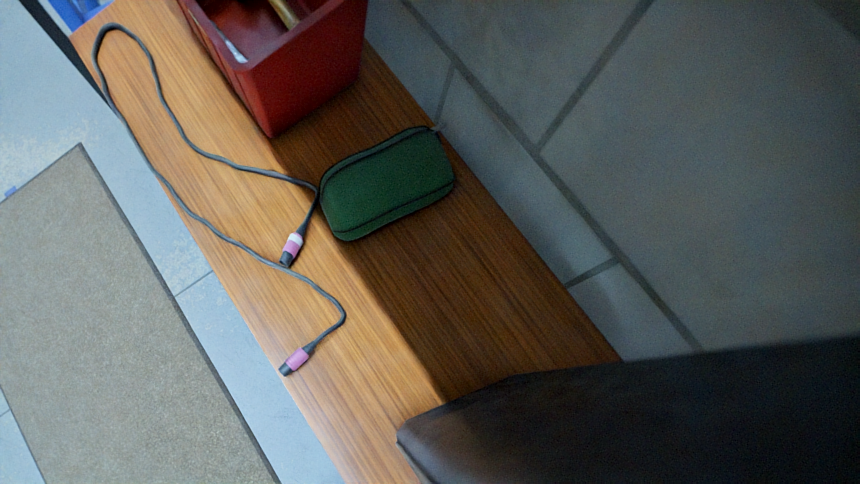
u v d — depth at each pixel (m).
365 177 0.432
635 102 0.308
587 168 0.381
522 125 0.423
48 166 0.796
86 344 0.744
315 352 0.475
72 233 0.772
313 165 0.498
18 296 0.778
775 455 0.087
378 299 0.469
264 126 0.483
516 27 0.362
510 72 0.397
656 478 0.099
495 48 0.396
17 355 0.766
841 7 0.197
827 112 0.221
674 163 0.308
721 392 0.134
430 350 0.454
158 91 0.534
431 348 0.454
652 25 0.269
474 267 0.455
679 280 0.363
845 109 0.214
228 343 0.706
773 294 0.300
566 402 0.211
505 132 0.450
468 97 0.471
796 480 0.076
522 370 0.437
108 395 0.727
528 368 0.436
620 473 0.109
